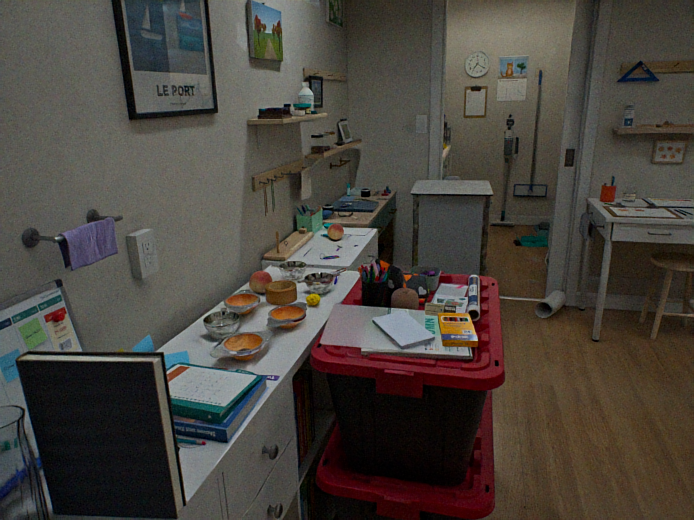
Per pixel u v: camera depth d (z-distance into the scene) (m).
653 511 1.725
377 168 3.445
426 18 3.087
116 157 1.252
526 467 1.941
